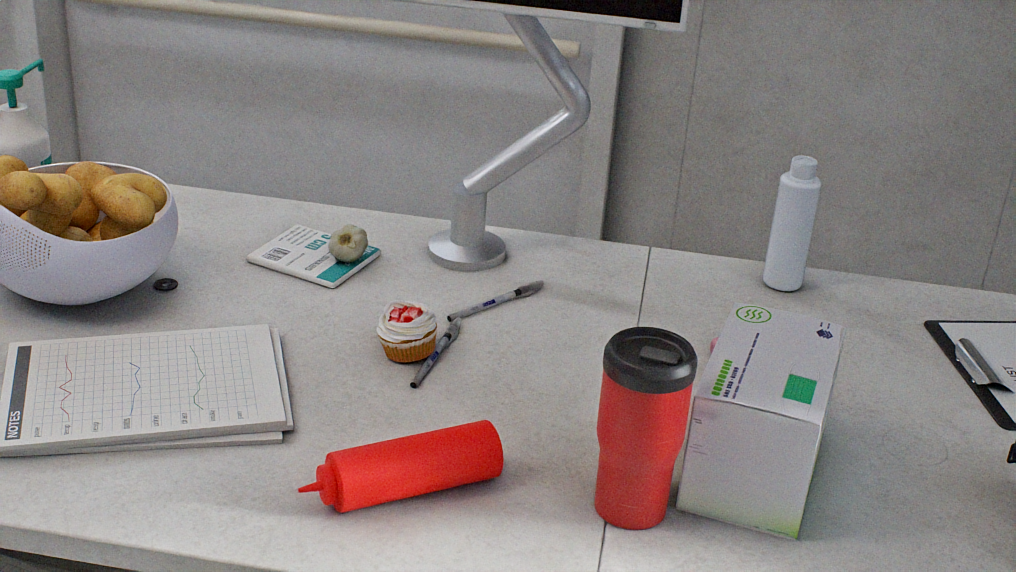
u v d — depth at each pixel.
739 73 2.932
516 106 3.105
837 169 2.997
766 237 3.108
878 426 1.337
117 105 3.292
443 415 1.306
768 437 1.126
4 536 1.125
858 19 2.829
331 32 3.099
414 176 3.240
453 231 1.603
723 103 2.971
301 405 1.307
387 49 3.095
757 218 3.089
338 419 1.289
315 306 1.487
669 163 3.063
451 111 3.140
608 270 1.613
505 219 3.252
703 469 1.164
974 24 2.791
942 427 1.343
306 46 3.127
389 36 3.009
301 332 1.434
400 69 3.113
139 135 3.322
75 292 1.383
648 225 3.147
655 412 1.093
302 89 3.182
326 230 1.664
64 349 1.339
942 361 1.464
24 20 3.060
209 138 3.290
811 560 1.141
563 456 1.256
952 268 3.062
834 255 3.099
